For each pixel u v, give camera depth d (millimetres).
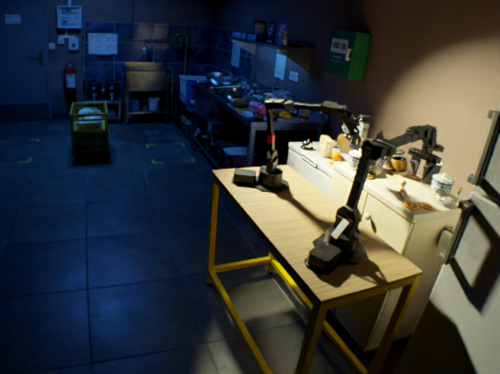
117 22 5165
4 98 4973
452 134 2002
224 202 3469
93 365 1680
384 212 1664
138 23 5292
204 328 2021
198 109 4317
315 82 3278
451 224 1647
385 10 2376
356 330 1904
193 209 3281
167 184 3694
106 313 2019
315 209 1743
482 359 1150
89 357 1720
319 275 1277
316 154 2338
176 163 4231
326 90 3133
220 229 3023
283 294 2365
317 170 2215
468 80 1860
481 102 1802
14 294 2023
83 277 2272
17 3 4500
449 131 2020
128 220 2983
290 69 3671
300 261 1344
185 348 1871
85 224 2845
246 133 4871
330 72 2824
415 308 1861
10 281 2118
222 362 1816
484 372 1140
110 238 2716
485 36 1723
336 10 2880
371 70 2586
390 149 1272
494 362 1104
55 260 2383
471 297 1199
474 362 1181
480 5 1717
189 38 5692
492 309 1119
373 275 1303
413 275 1330
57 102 5326
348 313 1965
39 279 2184
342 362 1883
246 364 1820
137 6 5182
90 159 4081
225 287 2370
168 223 3016
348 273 1302
